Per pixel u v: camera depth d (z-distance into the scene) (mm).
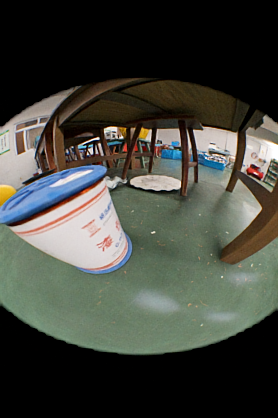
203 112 119
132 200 433
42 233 58
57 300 93
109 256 152
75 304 100
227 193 538
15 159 742
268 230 85
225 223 311
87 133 581
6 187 296
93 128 566
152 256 228
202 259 209
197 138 2982
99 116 220
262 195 128
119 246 171
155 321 78
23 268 136
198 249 236
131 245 244
